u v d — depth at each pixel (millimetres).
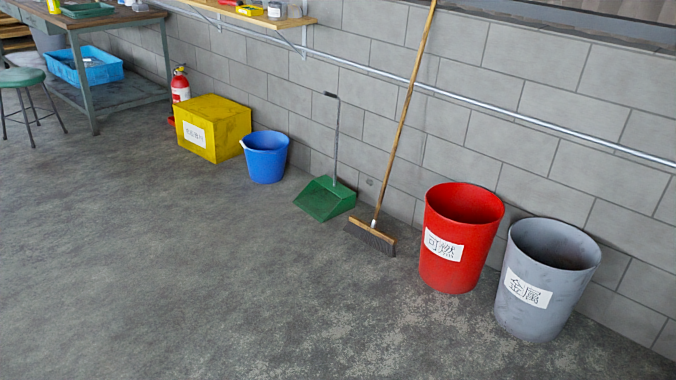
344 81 2686
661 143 1743
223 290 2224
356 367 1896
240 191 2966
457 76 2201
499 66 2050
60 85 3838
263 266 2381
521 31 1936
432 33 2209
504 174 2220
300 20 2581
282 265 2395
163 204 2801
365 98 2627
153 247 2463
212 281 2271
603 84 1803
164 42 3631
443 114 2326
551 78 1923
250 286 2255
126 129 3635
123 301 2133
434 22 2182
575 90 1877
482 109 2176
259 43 3064
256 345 1963
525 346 2031
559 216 2111
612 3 1778
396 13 2300
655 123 1733
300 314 2121
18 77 3160
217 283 2261
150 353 1903
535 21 1987
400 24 2307
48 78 3959
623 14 1779
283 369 1871
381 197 2467
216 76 3529
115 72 3956
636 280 1984
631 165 1838
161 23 3555
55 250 2404
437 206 2365
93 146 3373
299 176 3162
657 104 1708
